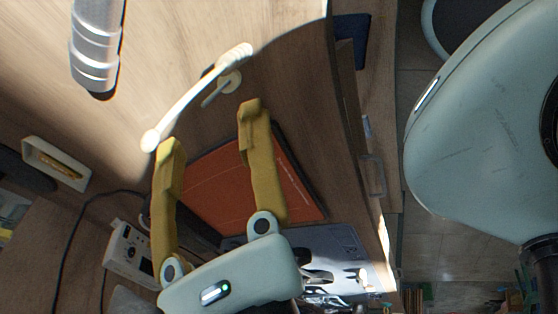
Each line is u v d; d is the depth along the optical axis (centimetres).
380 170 32.6
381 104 52.7
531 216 19.5
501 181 15.0
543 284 24.5
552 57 5.7
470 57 7.1
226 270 7.0
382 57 36.2
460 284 302.2
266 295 8.3
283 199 9.5
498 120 9.9
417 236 172.5
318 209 23.9
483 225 21.0
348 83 17.8
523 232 22.4
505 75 7.1
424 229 163.2
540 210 18.5
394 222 150.1
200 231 18.1
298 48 5.8
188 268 6.8
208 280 6.4
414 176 14.1
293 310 10.1
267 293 8.4
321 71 8.7
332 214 26.8
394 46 33.4
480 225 20.9
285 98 9.7
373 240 35.3
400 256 109.3
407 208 136.0
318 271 43.0
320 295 51.8
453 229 166.2
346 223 29.4
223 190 15.3
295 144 14.8
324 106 12.0
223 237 24.7
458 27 28.0
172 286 5.1
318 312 85.6
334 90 10.9
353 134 24.7
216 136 9.1
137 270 11.0
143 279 13.6
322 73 9.0
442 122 10.2
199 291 6.1
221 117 7.6
